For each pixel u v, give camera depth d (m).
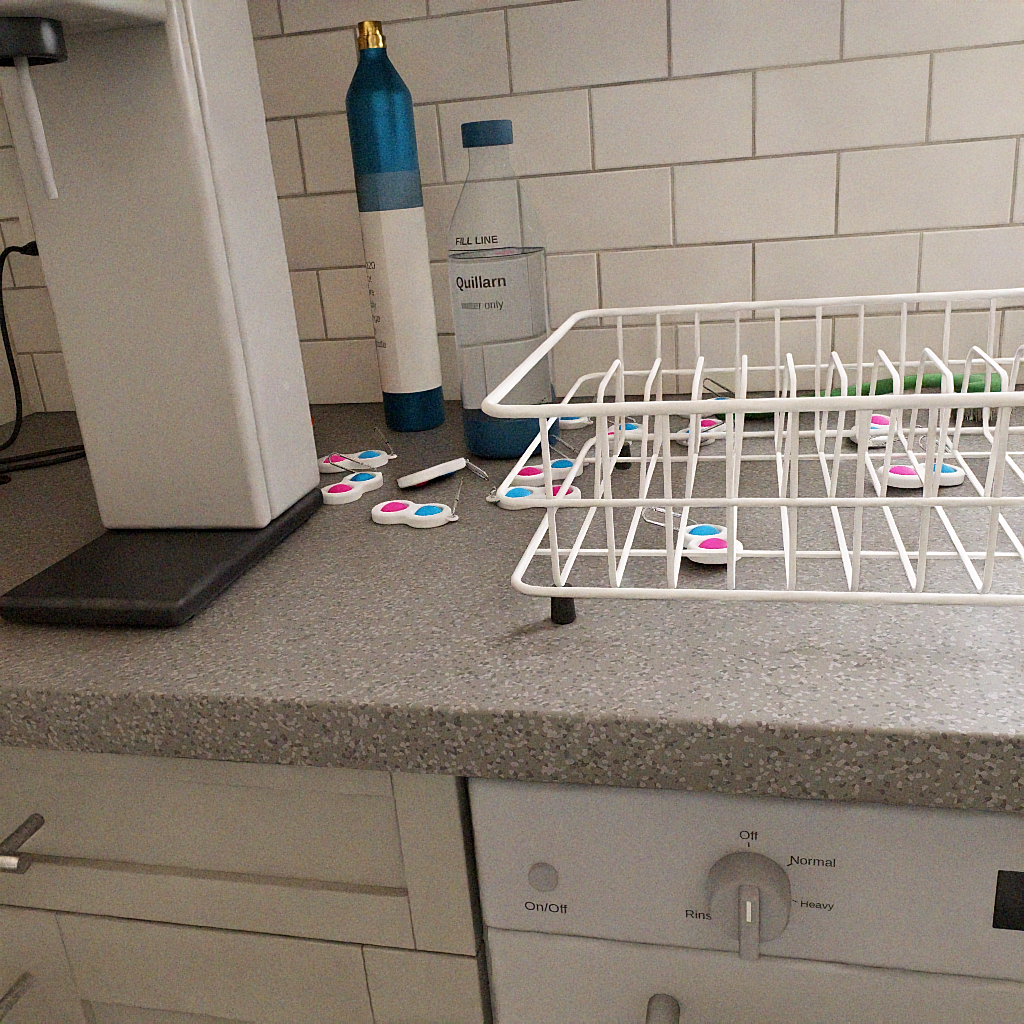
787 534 0.569
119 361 0.630
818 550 0.603
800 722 0.426
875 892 0.478
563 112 0.948
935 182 0.899
